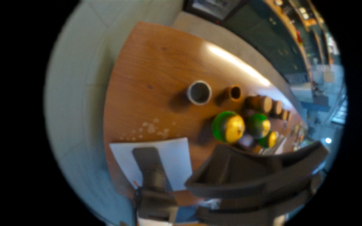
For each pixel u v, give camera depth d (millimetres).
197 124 234
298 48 674
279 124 358
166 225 50
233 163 70
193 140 235
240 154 77
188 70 216
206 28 1158
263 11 562
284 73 1544
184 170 226
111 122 175
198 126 235
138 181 191
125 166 179
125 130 187
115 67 167
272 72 1627
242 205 54
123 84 179
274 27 696
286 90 1908
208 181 60
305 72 955
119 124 182
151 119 204
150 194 99
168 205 91
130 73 181
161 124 211
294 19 459
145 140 203
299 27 508
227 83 246
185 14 1050
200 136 239
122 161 176
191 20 1087
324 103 1071
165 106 210
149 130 204
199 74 224
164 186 158
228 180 53
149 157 188
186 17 1062
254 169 51
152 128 206
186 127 227
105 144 169
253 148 309
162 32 189
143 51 183
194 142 237
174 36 198
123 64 173
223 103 248
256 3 502
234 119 185
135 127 195
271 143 236
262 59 1505
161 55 196
